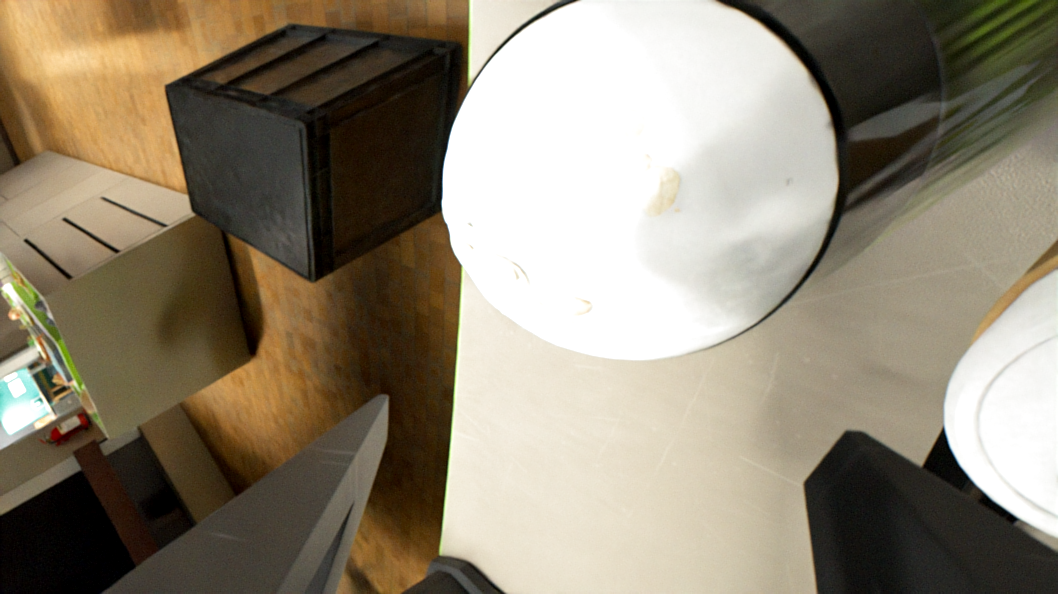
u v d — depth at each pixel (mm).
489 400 302
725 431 190
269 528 73
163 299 2647
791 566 188
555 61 90
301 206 1239
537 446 284
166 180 2822
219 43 1824
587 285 99
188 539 76
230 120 1307
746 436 184
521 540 332
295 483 79
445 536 412
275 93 1224
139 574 73
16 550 5554
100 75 2837
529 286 110
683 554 230
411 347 1768
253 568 69
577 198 92
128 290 2568
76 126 3610
